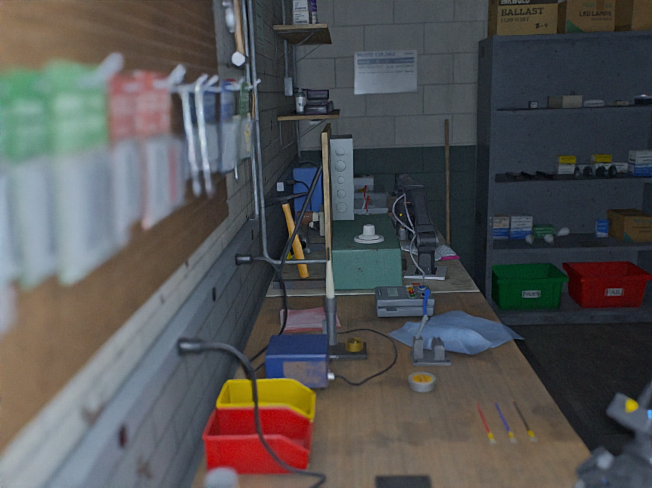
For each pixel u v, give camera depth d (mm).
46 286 600
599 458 925
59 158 463
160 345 1013
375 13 4051
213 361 1444
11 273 526
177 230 1064
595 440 2758
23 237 479
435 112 4198
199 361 1311
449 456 1166
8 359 531
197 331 1301
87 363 688
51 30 624
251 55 2079
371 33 4083
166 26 1030
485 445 1198
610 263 4357
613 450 2678
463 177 4302
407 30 4072
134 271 846
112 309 764
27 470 610
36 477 627
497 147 4235
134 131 723
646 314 4071
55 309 617
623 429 2838
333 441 1230
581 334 3930
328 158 2089
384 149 4270
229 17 1202
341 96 4190
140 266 871
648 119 4159
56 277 620
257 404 1080
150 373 911
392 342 1704
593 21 3683
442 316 1874
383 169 4305
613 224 4179
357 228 2460
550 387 3232
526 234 4246
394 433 1251
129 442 890
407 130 4234
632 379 3311
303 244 2638
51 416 662
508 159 4254
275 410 1218
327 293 1600
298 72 4159
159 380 940
